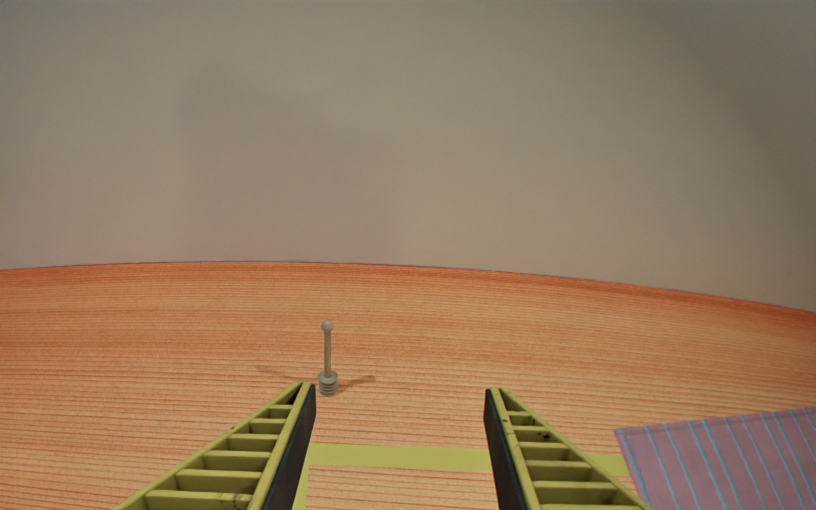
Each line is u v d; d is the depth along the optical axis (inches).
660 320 30.20
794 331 29.52
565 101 23.25
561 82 22.48
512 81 22.92
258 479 4.64
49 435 28.45
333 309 31.50
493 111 24.40
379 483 26.08
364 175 28.37
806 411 26.50
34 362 30.99
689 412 26.97
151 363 30.33
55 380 30.22
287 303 31.92
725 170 24.18
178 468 4.79
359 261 33.12
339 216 30.68
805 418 26.27
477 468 26.14
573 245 30.17
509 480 4.63
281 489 4.76
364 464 26.59
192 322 31.62
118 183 29.78
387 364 29.40
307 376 29.28
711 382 27.85
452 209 29.46
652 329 29.87
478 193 28.40
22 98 25.35
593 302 31.04
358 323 30.89
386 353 29.76
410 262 32.78
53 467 27.49
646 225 28.14
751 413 26.70
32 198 30.71
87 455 27.71
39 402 29.54
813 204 24.17
